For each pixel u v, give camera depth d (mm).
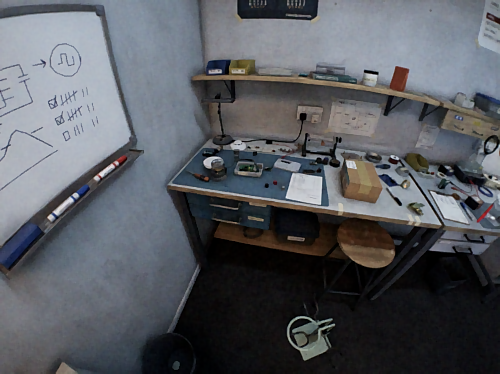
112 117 532
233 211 929
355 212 732
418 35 701
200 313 1193
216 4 844
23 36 228
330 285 1060
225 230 1515
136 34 543
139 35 557
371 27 754
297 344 1035
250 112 1197
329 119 1106
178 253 1109
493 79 657
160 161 837
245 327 1128
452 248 754
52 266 392
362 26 764
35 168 331
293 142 1256
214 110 1241
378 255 850
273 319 1167
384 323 1079
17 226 297
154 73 685
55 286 397
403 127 1007
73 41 344
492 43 556
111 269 610
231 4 834
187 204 990
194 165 1011
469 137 896
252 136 1299
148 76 658
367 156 1061
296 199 793
